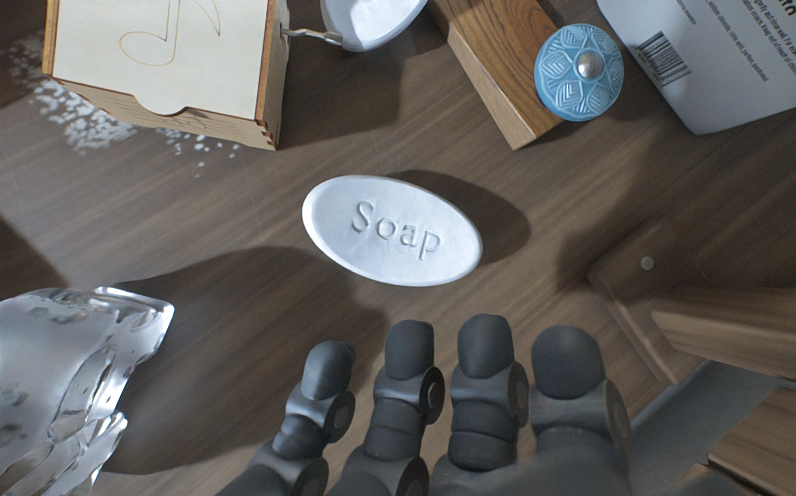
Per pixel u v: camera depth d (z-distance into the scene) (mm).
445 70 225
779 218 269
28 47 186
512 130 221
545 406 82
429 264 193
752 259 265
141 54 152
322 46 211
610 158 246
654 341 231
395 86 219
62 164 187
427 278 193
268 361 203
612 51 189
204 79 156
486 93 221
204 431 197
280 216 206
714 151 260
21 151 185
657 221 237
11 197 184
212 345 198
